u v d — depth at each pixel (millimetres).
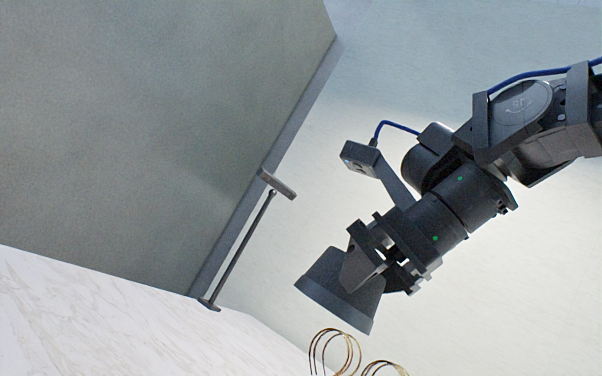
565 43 1563
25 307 554
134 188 2861
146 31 2532
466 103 1622
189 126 3073
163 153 2962
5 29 1946
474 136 378
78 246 2659
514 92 379
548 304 1256
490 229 1404
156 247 3222
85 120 2412
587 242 1280
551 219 1344
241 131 3570
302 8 3669
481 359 1266
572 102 340
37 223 2390
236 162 3657
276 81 3724
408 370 1331
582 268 1259
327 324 1490
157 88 2736
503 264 1346
